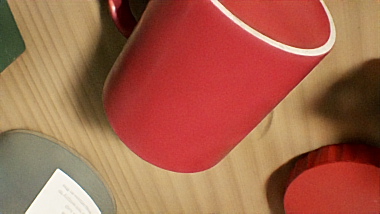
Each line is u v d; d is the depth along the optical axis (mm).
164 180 371
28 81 353
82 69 325
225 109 199
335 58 254
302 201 307
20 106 376
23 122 389
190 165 235
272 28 182
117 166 380
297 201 309
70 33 308
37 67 339
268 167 324
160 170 365
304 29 195
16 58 320
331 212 305
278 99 206
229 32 171
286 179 325
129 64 216
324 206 304
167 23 189
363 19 233
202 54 182
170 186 373
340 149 284
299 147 303
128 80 217
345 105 270
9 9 308
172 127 212
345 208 298
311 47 186
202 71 187
